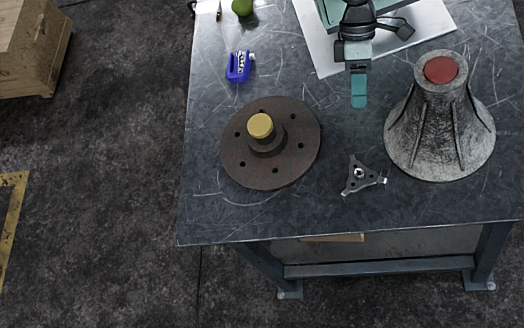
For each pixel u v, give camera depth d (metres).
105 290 2.175
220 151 1.251
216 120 1.321
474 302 1.740
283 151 1.193
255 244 1.468
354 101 0.978
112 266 2.216
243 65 1.332
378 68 1.246
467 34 1.215
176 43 2.690
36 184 2.547
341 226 1.100
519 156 1.054
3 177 2.633
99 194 2.406
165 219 2.241
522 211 1.006
